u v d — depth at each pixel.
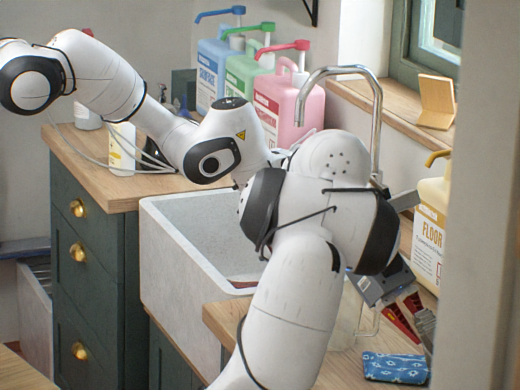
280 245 1.697
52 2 4.187
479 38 1.048
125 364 3.402
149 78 4.407
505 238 1.022
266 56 3.545
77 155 3.527
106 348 3.499
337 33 3.445
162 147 2.568
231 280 3.275
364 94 3.363
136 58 4.365
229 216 3.334
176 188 3.320
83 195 3.518
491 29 1.031
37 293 4.132
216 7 4.191
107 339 3.481
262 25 3.524
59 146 3.597
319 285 1.665
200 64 3.847
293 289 1.661
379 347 2.540
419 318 2.172
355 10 3.432
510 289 1.040
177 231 3.052
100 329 3.533
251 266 3.406
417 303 2.214
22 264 4.337
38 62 2.246
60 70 2.285
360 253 1.747
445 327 1.143
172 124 2.564
